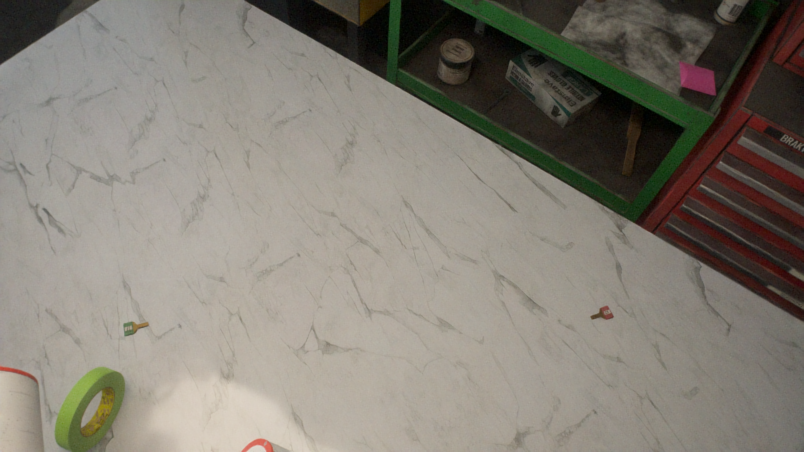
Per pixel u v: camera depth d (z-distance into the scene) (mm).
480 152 1267
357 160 1237
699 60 1254
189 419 951
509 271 1124
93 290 1055
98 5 1437
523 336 1058
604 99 1643
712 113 1119
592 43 1258
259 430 949
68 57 1343
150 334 1019
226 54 1374
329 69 1367
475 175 1235
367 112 1306
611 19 1273
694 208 1219
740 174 1084
